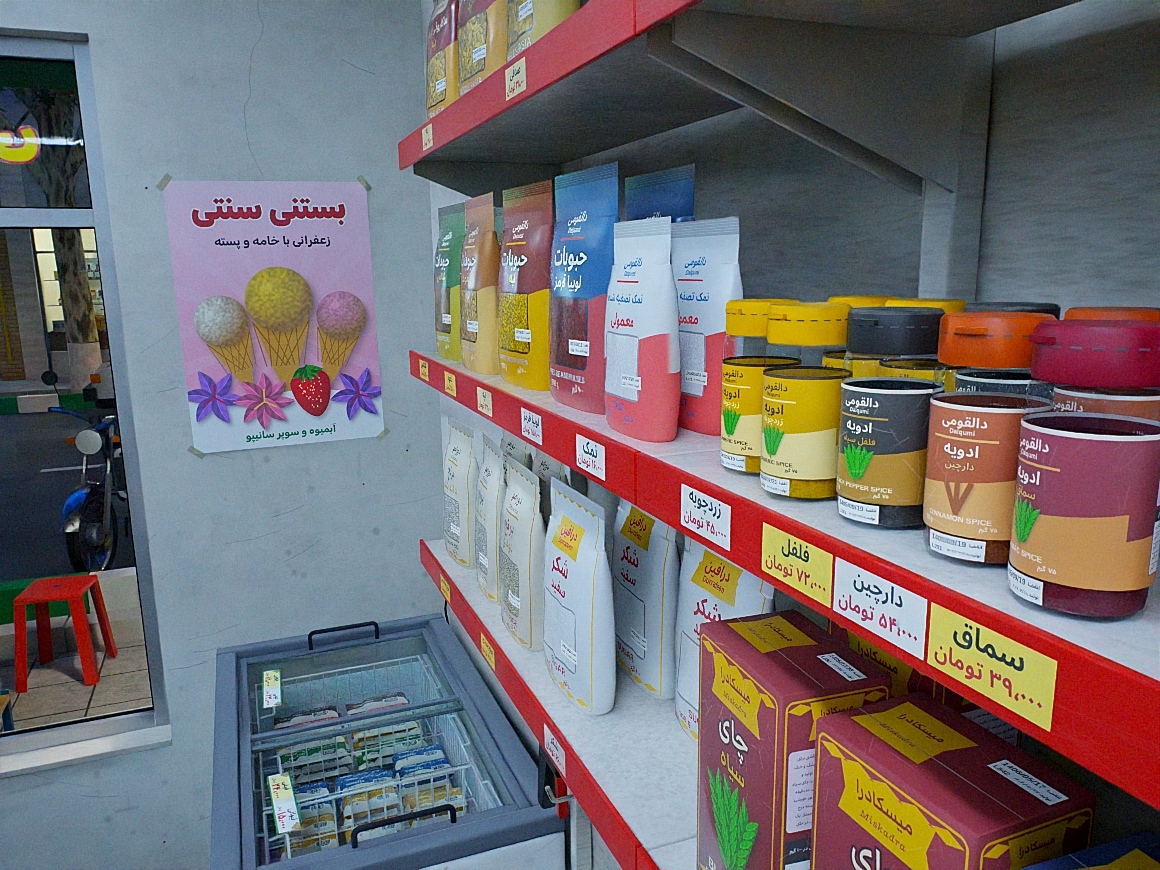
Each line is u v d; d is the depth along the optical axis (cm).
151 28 208.8
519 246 89.9
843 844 44.7
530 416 78.4
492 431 201.5
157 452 226.2
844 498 42.8
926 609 33.9
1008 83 60.8
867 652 58.0
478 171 128.2
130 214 214.2
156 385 223.2
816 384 45.0
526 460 123.4
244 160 221.4
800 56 55.2
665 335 60.9
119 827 239.7
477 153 117.7
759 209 90.3
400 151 123.7
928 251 64.8
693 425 66.3
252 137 221.2
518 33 81.6
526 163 130.3
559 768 79.6
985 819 37.5
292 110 223.5
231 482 234.3
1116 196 54.2
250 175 222.6
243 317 227.9
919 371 48.2
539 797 146.7
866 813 42.8
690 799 70.3
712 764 57.8
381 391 244.9
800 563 41.5
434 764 211.1
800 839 50.5
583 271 74.2
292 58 221.3
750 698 51.9
